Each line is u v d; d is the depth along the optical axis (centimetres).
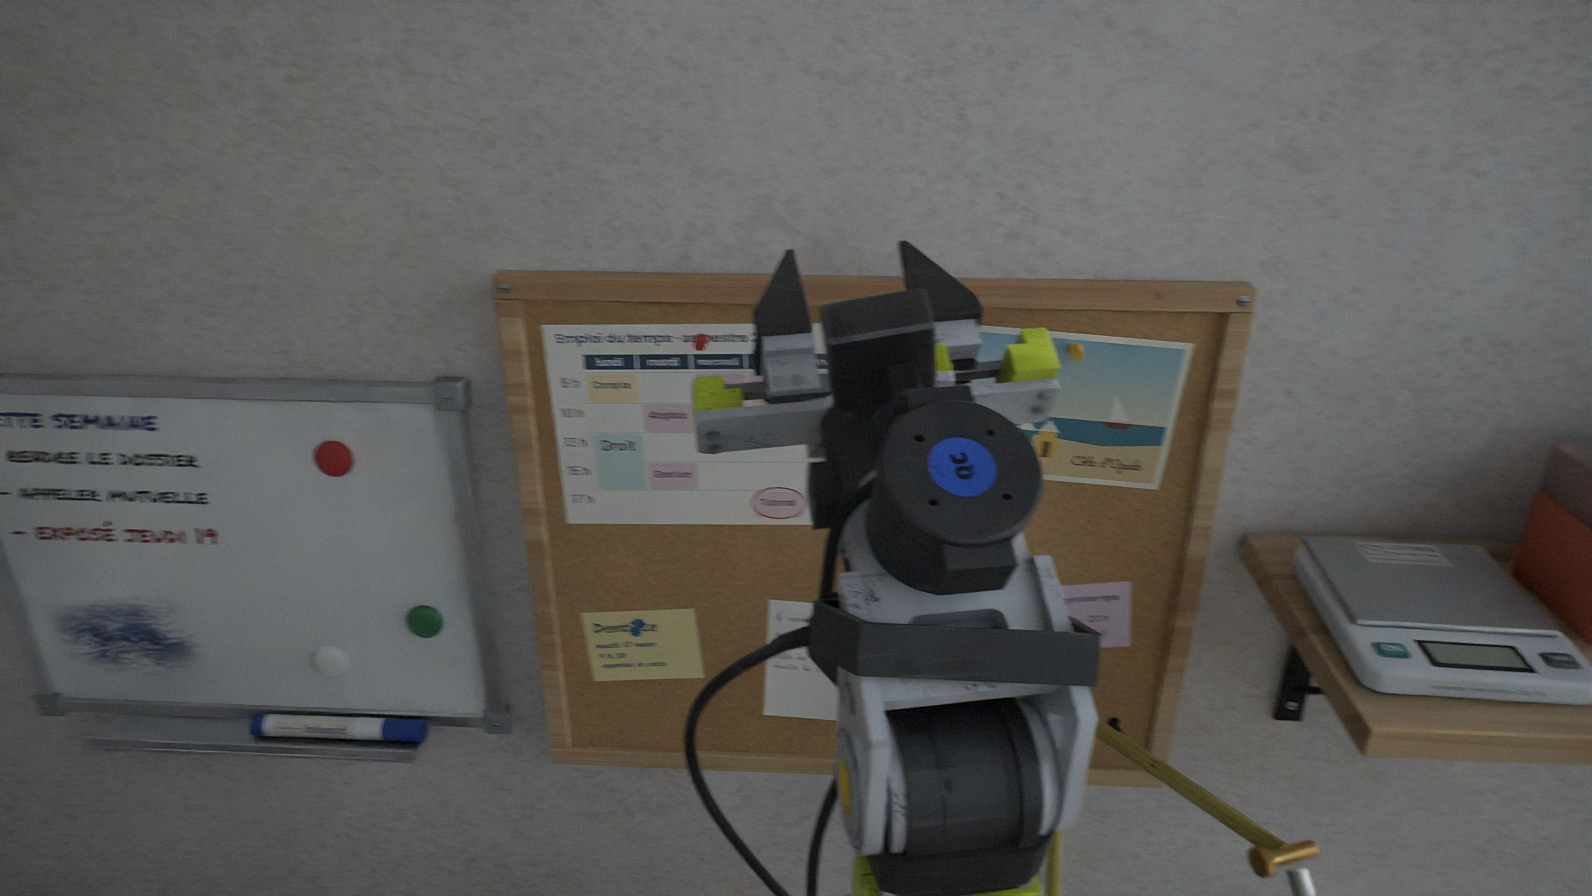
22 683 87.5
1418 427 71.3
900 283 67.3
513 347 70.5
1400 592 64.0
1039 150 65.1
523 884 93.9
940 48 62.9
